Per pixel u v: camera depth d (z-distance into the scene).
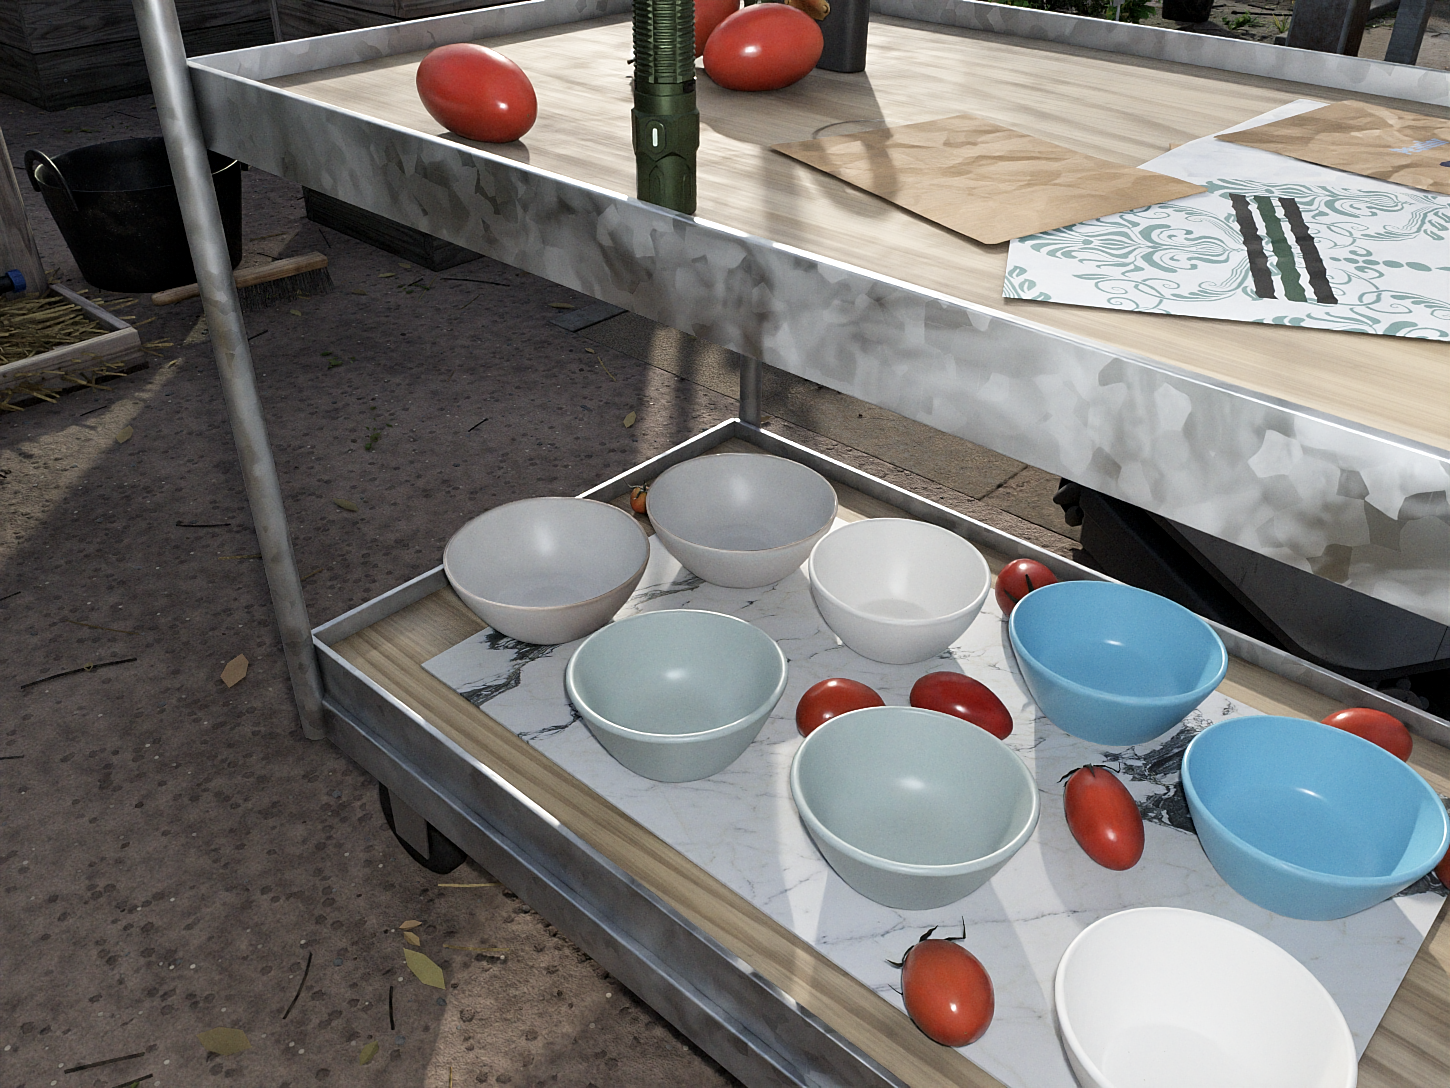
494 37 0.862
